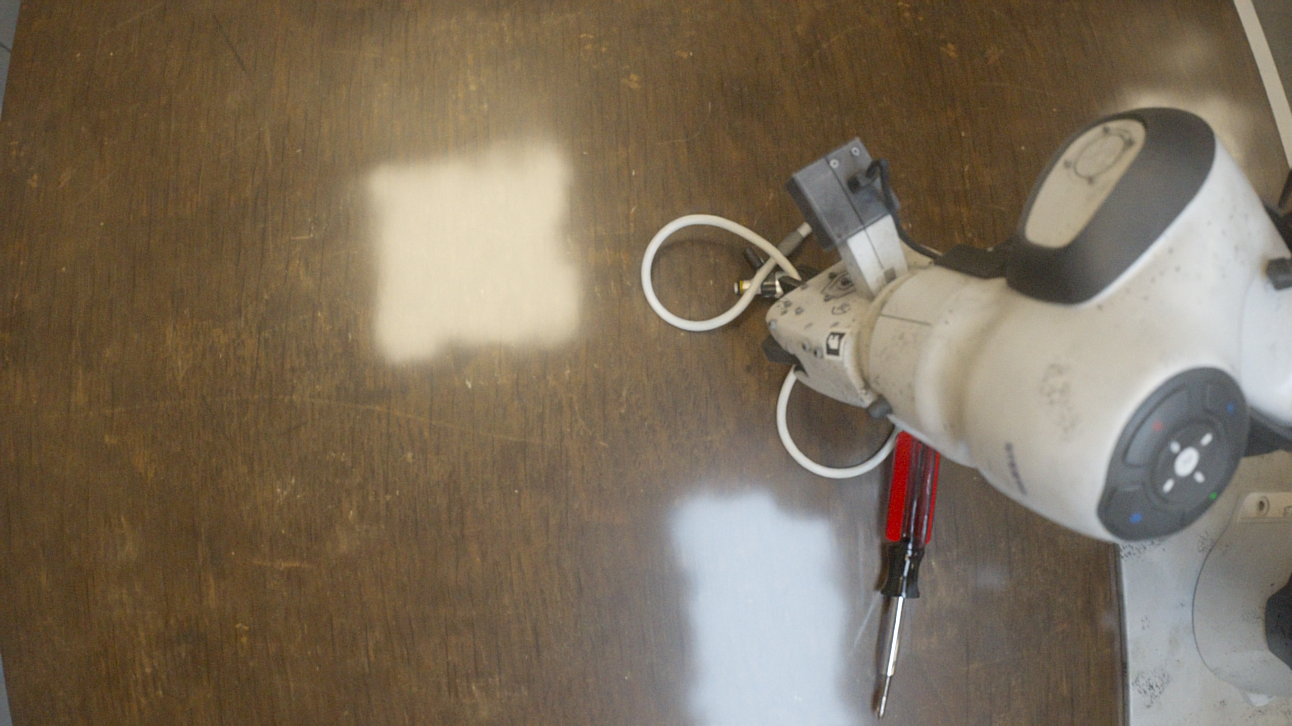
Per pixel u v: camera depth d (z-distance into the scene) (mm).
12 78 696
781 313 522
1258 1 1509
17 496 637
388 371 653
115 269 666
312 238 669
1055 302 320
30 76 696
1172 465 273
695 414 649
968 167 678
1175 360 265
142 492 639
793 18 697
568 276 664
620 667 622
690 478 642
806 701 618
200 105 687
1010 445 316
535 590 630
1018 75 692
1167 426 265
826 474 637
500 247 667
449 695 618
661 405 650
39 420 647
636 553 634
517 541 635
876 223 443
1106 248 301
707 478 642
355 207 672
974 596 629
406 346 656
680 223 641
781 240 668
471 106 685
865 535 636
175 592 627
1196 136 296
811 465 637
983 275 383
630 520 638
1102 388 279
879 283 454
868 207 440
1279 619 508
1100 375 282
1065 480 290
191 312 660
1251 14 712
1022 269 338
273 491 640
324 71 691
